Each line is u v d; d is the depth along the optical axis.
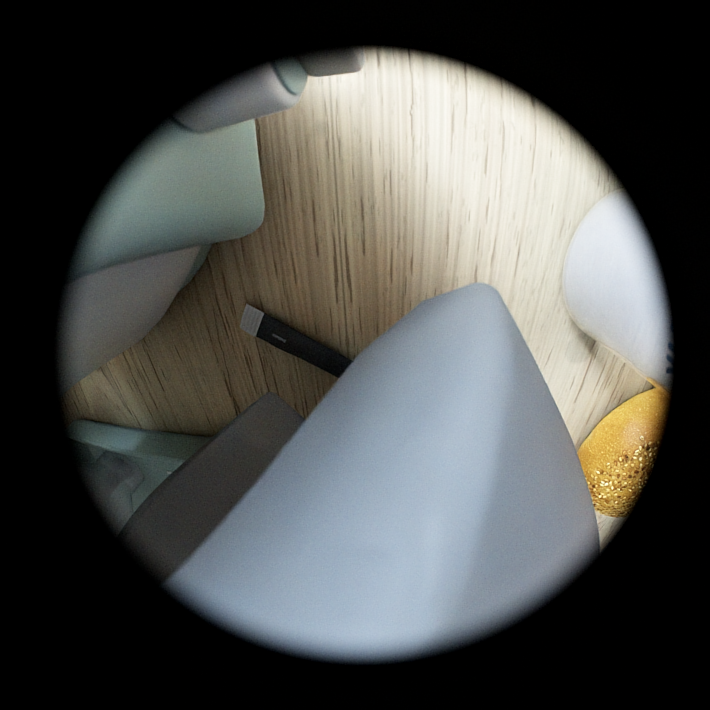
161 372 0.131
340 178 0.084
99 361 0.065
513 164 0.077
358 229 0.091
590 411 0.116
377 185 0.084
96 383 0.142
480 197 0.083
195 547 0.059
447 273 0.095
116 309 0.055
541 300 0.096
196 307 0.111
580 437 0.124
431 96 0.070
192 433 0.150
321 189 0.086
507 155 0.076
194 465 0.068
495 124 0.072
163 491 0.060
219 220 0.051
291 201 0.089
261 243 0.097
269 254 0.098
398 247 0.093
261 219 0.070
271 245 0.097
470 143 0.075
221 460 0.073
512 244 0.088
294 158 0.082
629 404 0.102
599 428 0.109
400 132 0.076
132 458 0.163
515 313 0.099
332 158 0.082
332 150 0.080
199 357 0.124
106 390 0.143
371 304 0.103
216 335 0.117
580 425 0.120
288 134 0.079
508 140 0.073
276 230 0.094
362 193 0.086
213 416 0.141
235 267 0.102
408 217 0.088
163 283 0.067
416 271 0.096
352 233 0.092
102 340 0.057
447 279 0.096
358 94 0.072
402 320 0.057
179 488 0.063
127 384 0.138
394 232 0.091
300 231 0.093
